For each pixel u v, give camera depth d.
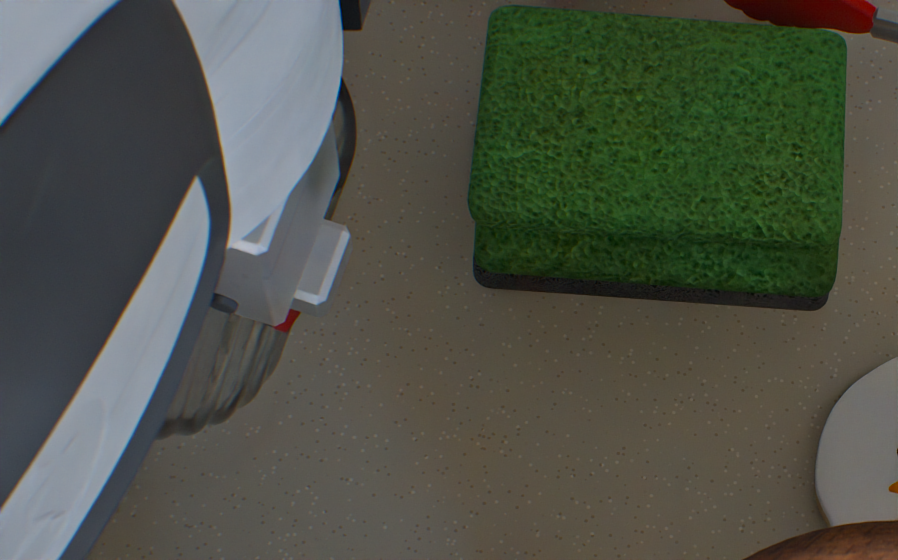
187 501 0.656
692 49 0.680
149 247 0.310
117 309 0.306
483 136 0.663
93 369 0.315
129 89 0.309
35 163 0.299
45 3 0.299
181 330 0.351
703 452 0.674
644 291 0.687
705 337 0.689
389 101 0.714
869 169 0.717
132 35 0.311
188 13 0.341
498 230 0.674
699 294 0.688
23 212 0.297
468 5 0.731
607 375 0.682
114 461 0.346
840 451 0.666
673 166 0.663
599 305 0.691
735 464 0.673
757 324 0.692
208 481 0.659
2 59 0.296
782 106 0.674
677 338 0.688
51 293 0.300
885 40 0.724
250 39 0.381
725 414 0.679
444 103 0.716
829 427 0.669
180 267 0.337
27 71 0.301
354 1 0.452
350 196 0.700
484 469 0.667
